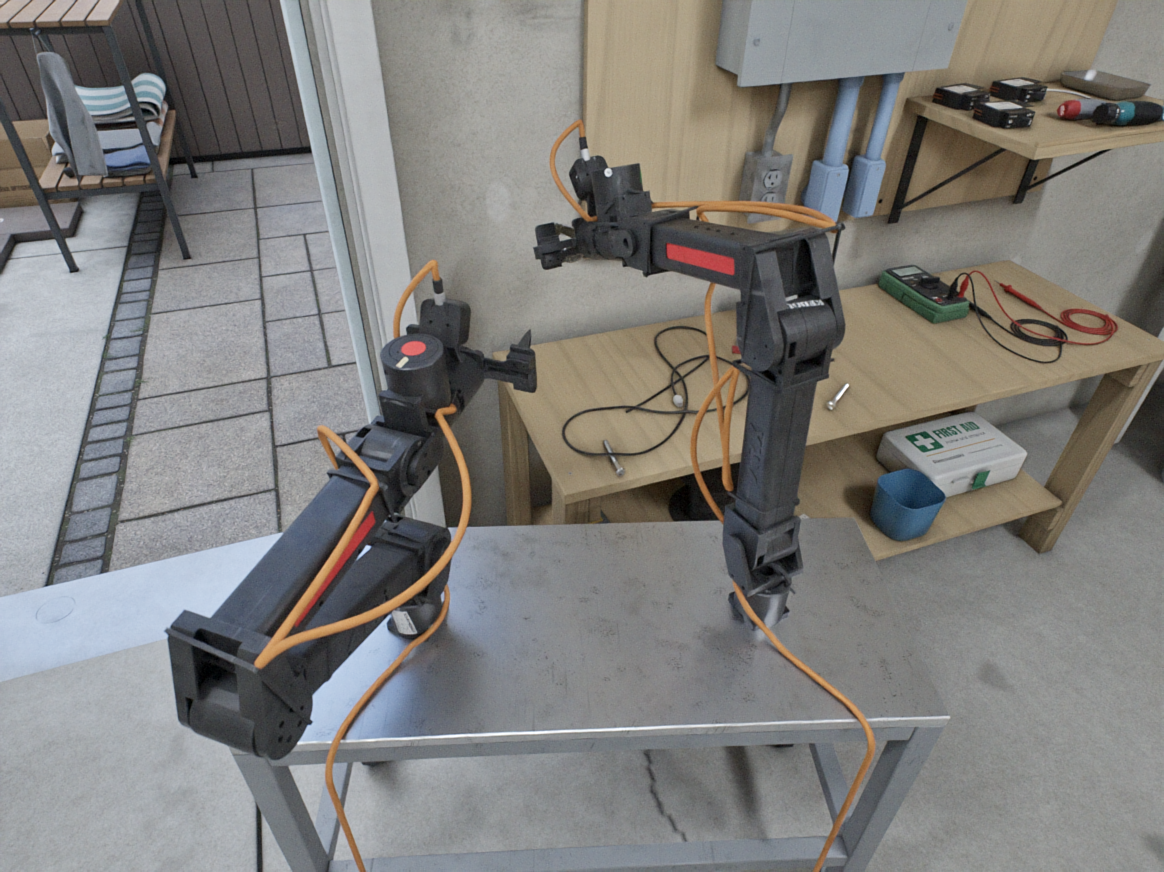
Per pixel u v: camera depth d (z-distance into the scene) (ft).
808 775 4.310
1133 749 4.483
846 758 4.394
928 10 3.817
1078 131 3.952
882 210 4.900
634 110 3.916
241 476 6.243
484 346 4.508
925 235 5.246
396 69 3.467
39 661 4.810
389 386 2.446
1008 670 4.888
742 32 3.644
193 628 1.870
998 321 4.831
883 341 4.616
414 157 3.723
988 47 4.458
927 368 4.382
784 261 2.306
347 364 7.618
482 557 3.198
